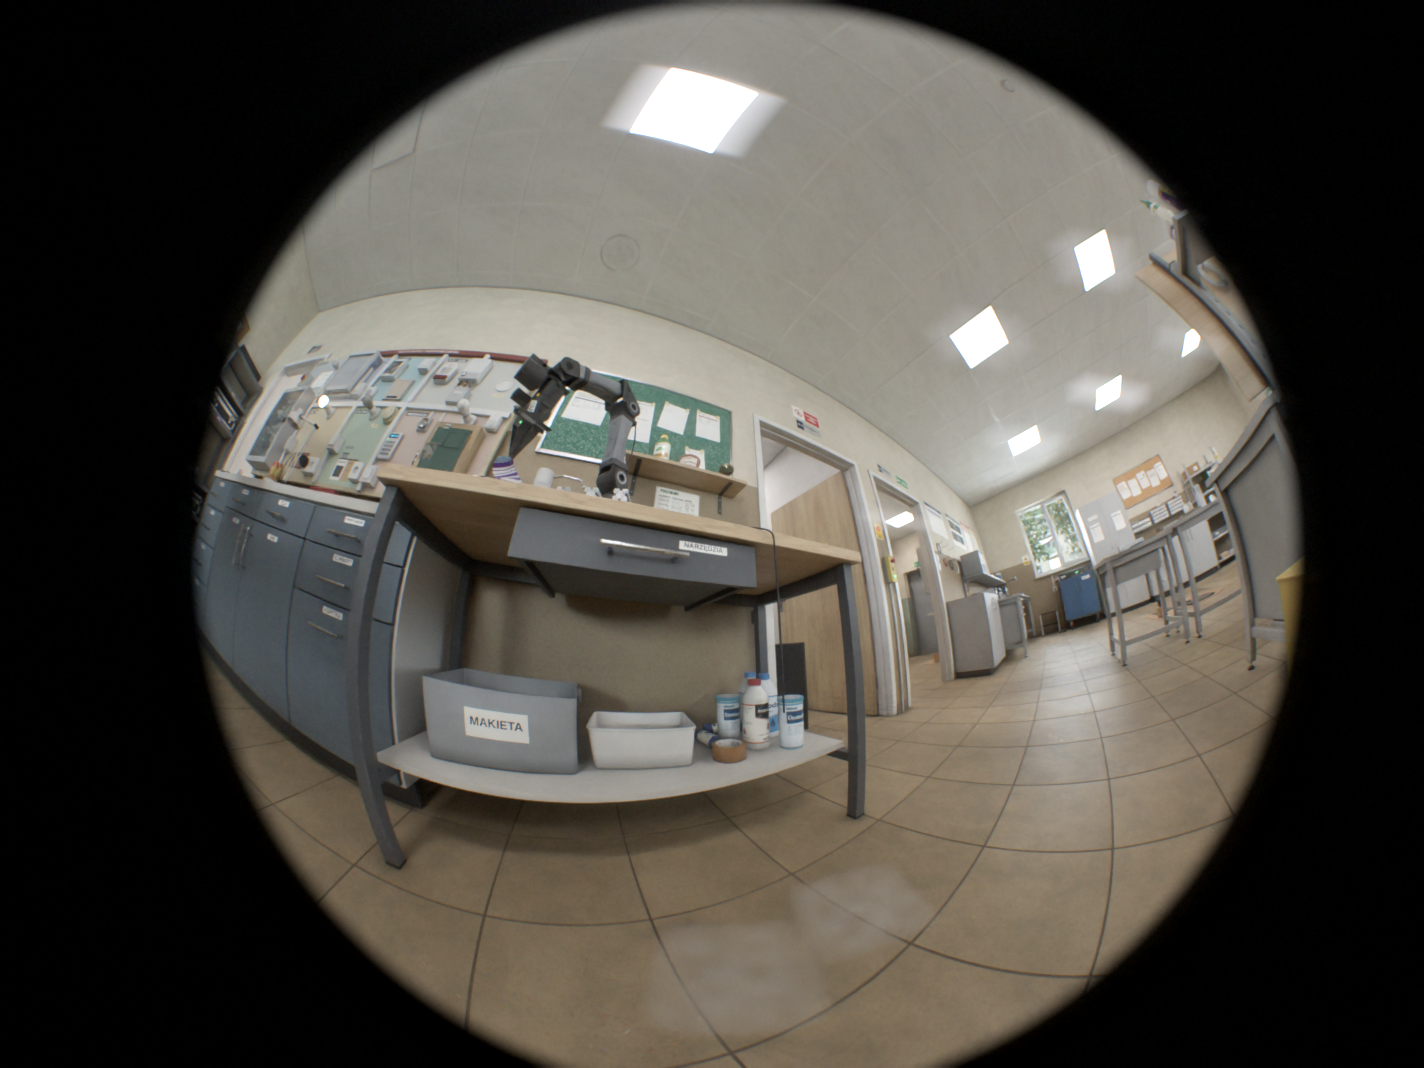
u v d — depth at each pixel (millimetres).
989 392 2119
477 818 284
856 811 547
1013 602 2340
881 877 277
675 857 404
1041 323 1083
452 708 317
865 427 2755
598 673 848
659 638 1011
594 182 503
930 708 1486
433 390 635
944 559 2807
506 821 337
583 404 1123
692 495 1301
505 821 335
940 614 2427
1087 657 1054
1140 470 1361
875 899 217
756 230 1047
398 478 244
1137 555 581
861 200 736
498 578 723
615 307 1479
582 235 861
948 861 248
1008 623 2350
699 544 581
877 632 1798
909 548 6132
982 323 1391
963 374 2000
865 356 2049
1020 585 3647
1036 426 2354
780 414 1934
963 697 1500
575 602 888
